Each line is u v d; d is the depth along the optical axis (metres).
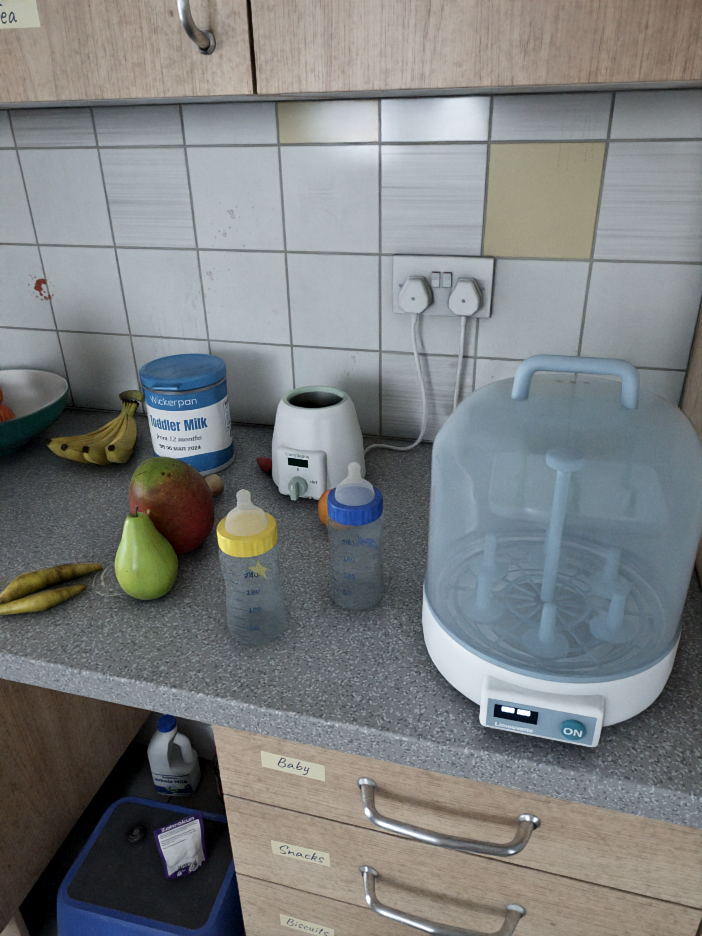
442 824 0.695
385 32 0.617
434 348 1.068
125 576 0.761
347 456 0.960
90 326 1.220
